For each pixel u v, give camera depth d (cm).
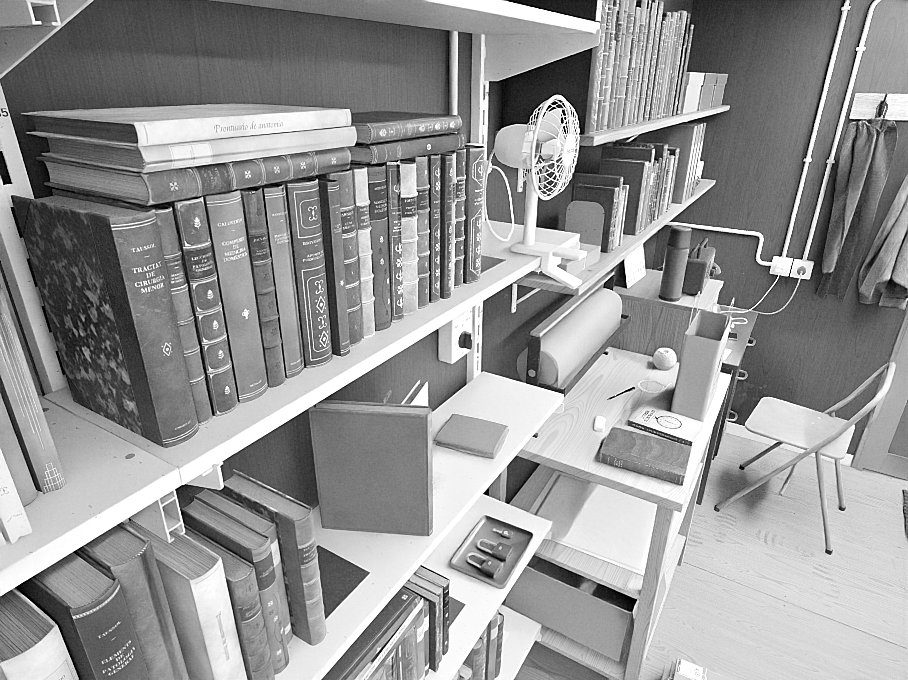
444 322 82.6
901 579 232.2
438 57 109.2
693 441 164.5
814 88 252.4
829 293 276.7
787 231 277.0
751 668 196.8
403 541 96.0
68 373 57.0
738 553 244.5
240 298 55.1
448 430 123.1
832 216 258.3
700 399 171.2
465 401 137.4
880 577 233.1
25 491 43.7
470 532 151.1
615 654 175.6
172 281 49.1
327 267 64.7
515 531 153.6
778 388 304.7
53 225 47.9
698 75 206.4
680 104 193.3
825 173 259.8
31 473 44.9
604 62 124.6
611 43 125.6
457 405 135.7
